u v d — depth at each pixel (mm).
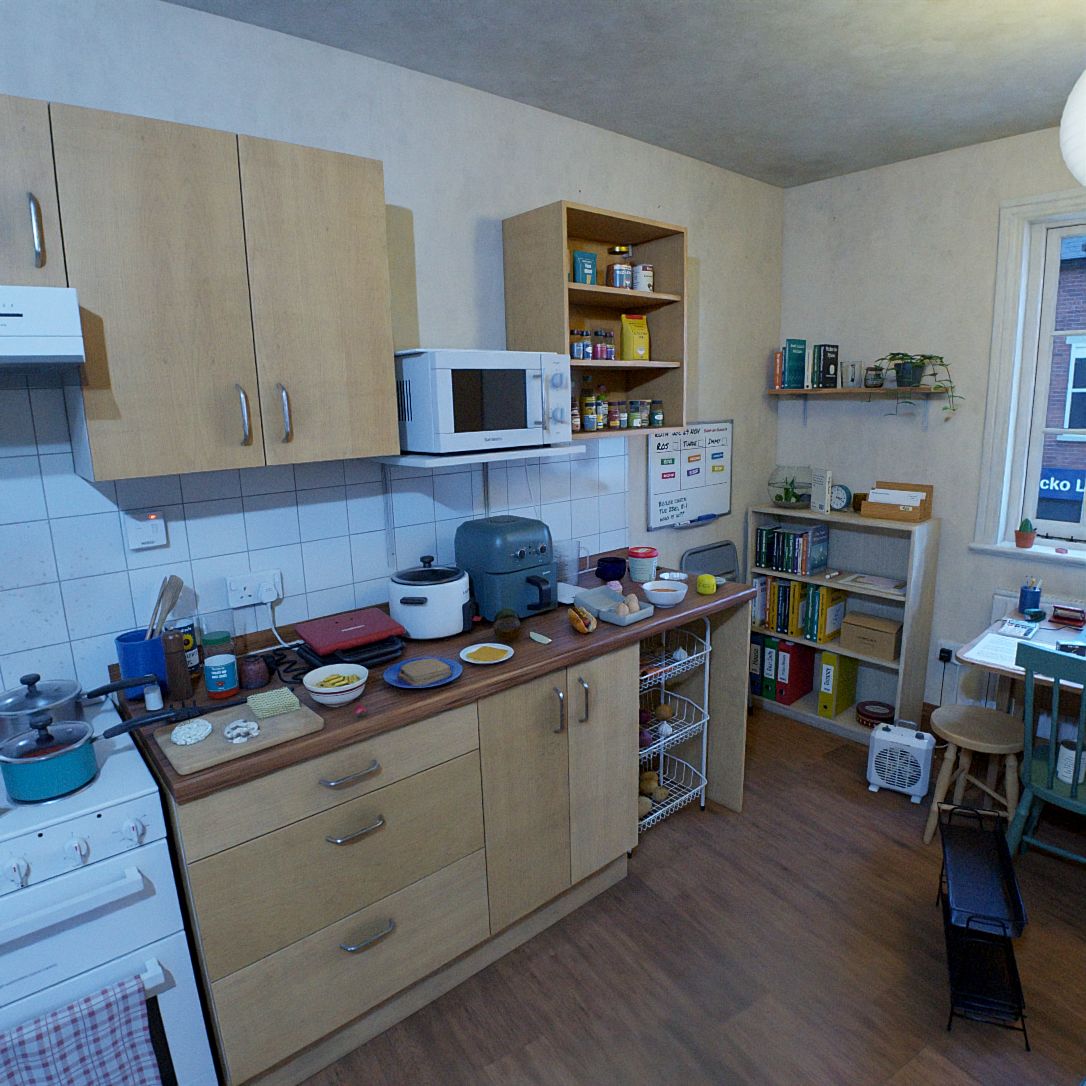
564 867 2022
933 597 3026
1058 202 2450
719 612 2573
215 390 1479
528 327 2247
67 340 1185
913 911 2088
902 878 2239
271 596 1887
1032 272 2649
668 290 2509
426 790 1654
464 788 1731
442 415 1767
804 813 2628
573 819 2017
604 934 2057
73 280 1278
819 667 3508
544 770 1908
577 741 1980
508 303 2304
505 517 2241
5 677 1545
